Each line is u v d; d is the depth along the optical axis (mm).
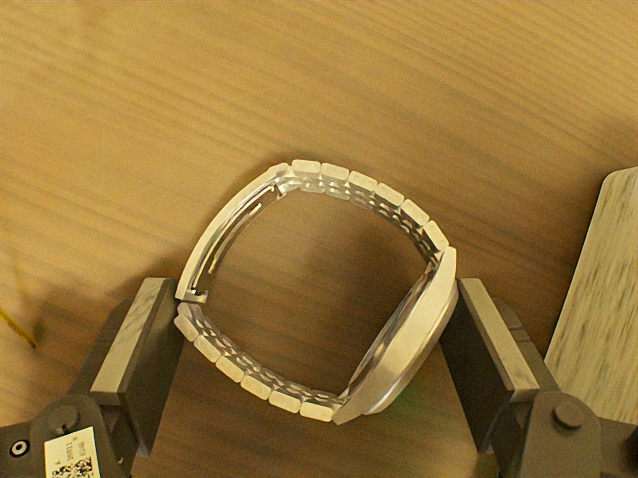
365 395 86
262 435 121
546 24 139
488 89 135
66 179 118
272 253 124
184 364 120
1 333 113
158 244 120
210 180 123
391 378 84
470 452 129
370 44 131
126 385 75
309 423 123
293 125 127
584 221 137
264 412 122
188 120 123
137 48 122
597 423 68
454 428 128
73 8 120
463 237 132
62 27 119
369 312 127
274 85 127
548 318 134
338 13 130
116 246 119
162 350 95
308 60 128
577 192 137
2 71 117
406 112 131
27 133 117
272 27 127
